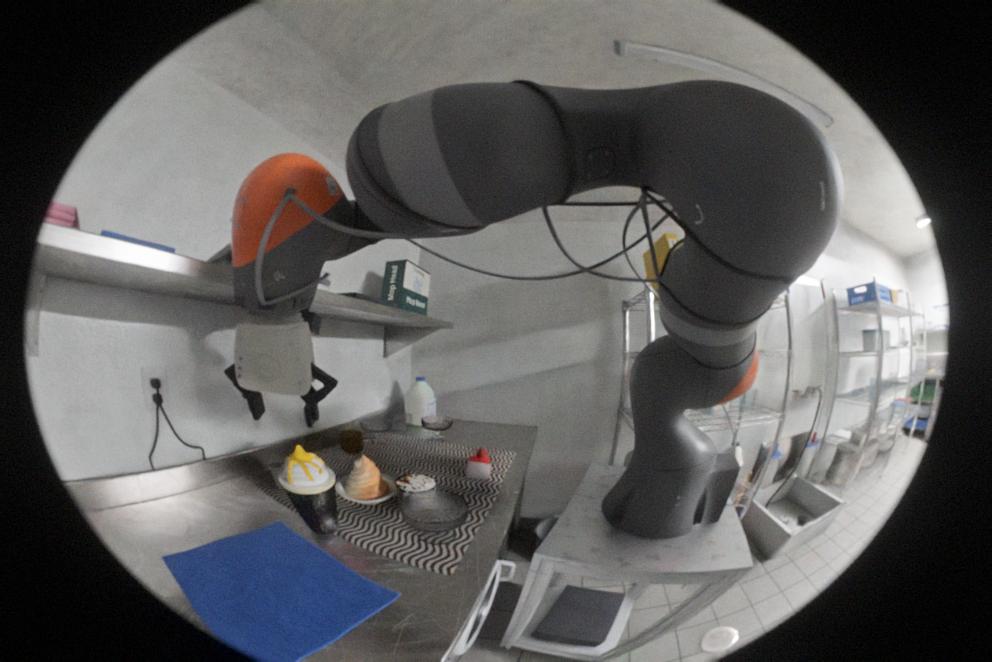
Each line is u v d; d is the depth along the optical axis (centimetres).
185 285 23.0
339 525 32.3
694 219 11.3
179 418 28.4
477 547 31.6
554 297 123.0
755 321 16.8
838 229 60.3
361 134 10.1
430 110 8.8
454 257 138.2
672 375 33.3
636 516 29.7
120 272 10.0
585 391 115.2
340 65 39.4
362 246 27.7
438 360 134.9
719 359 22.9
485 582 21.7
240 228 15.5
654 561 18.8
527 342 124.3
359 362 98.7
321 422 75.7
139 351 20.8
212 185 30.9
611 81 52.3
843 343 63.4
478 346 130.2
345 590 14.7
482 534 36.0
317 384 76.3
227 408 42.8
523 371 123.5
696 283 15.9
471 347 131.0
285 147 46.9
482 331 130.4
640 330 111.1
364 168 11.1
